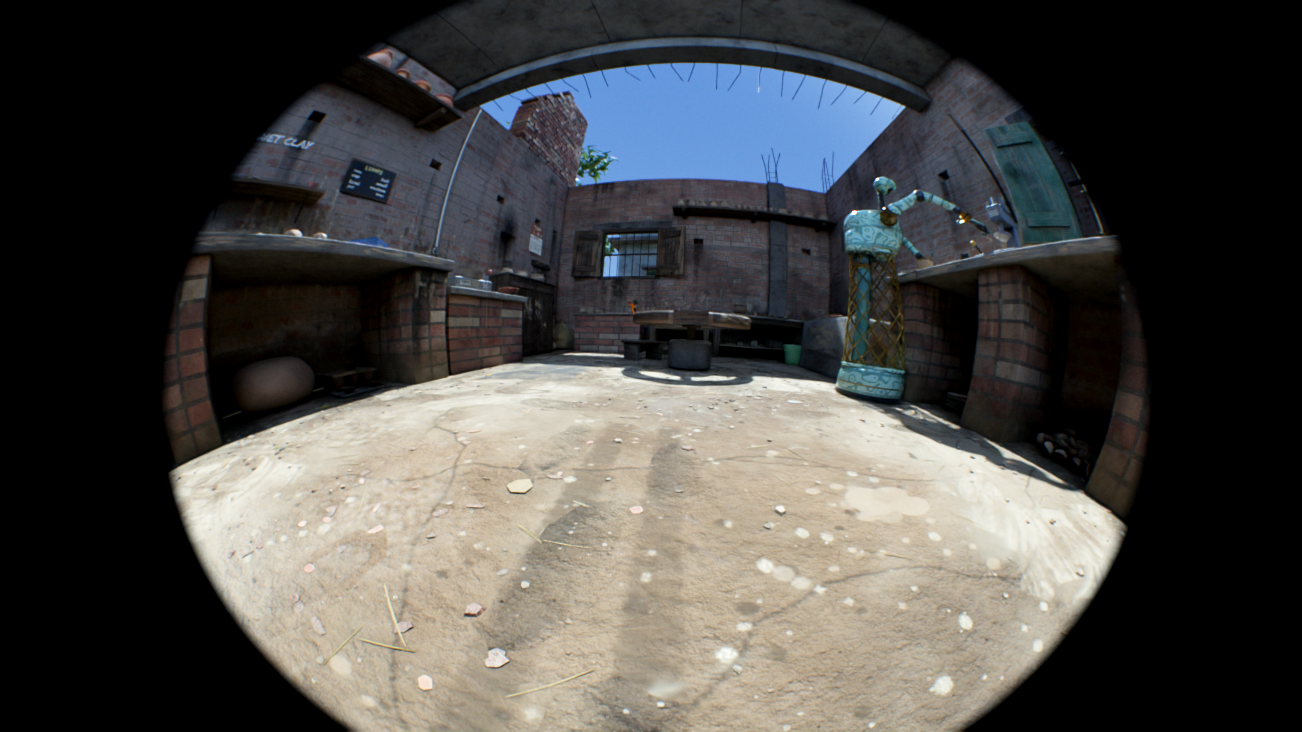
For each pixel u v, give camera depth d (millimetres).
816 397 1230
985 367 639
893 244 987
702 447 629
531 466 488
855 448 612
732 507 394
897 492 390
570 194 3407
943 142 595
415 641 105
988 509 257
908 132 852
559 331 3624
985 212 639
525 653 136
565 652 146
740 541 315
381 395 889
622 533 327
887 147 1232
